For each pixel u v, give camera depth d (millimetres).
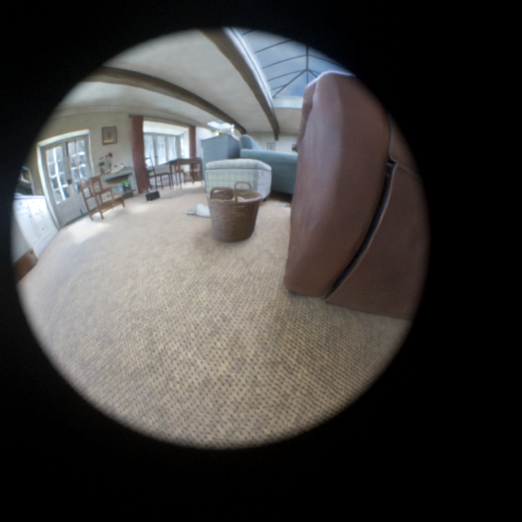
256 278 362
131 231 690
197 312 268
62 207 1073
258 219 784
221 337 211
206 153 1363
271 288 323
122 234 658
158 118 2111
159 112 1967
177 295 310
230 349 185
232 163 710
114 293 280
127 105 1130
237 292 321
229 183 803
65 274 276
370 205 80
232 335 214
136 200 1867
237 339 205
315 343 154
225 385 114
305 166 250
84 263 379
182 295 312
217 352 180
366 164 61
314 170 162
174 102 1693
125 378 84
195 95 1527
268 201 1254
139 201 1706
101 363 85
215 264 426
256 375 128
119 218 991
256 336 207
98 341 130
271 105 1834
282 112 2077
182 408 62
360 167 69
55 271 262
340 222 123
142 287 322
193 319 250
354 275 132
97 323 172
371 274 104
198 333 218
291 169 1009
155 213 992
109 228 775
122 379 79
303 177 281
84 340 108
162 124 2383
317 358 121
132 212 1126
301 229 224
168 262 434
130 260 435
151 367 129
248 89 1311
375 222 87
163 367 136
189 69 655
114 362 105
